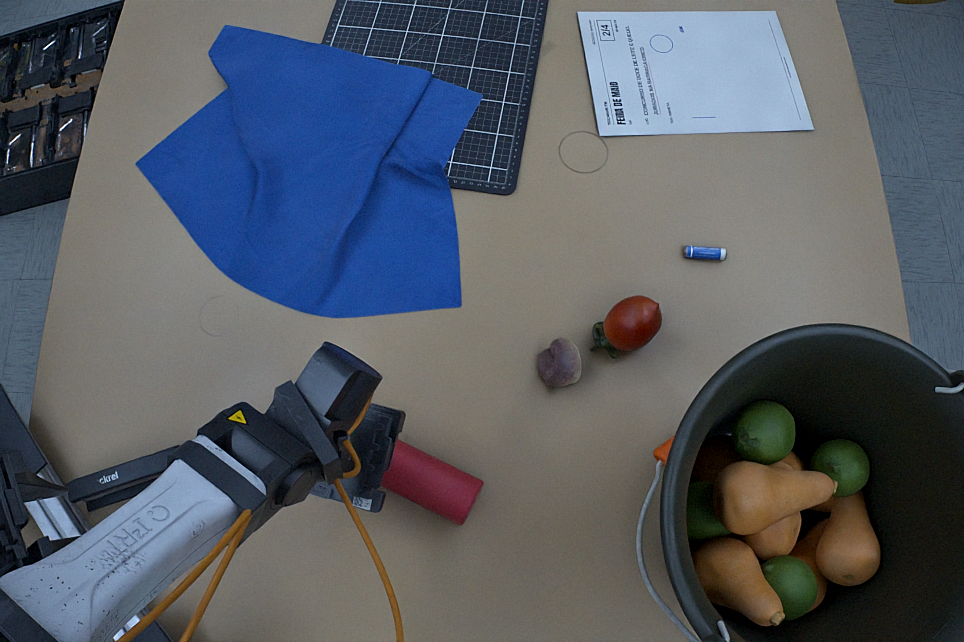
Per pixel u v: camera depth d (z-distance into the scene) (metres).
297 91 0.934
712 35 0.957
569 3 0.975
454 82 0.932
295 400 0.551
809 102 0.926
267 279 0.858
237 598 0.752
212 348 0.835
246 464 0.494
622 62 0.941
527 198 0.885
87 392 0.821
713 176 0.892
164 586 0.429
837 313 0.838
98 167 0.912
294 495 0.521
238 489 0.460
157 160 0.910
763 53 0.946
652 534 0.768
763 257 0.859
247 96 0.918
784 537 0.663
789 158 0.900
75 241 0.880
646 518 0.773
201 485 0.453
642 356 0.826
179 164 0.908
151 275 0.864
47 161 1.607
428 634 0.741
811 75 0.939
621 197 0.884
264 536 0.772
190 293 0.856
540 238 0.869
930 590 0.572
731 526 0.629
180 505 0.434
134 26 0.983
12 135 1.658
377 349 0.832
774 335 0.587
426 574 0.760
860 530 0.660
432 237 0.870
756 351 0.582
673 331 0.834
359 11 0.972
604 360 0.825
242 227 0.876
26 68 1.722
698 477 0.731
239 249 0.867
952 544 0.575
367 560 0.764
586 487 0.784
